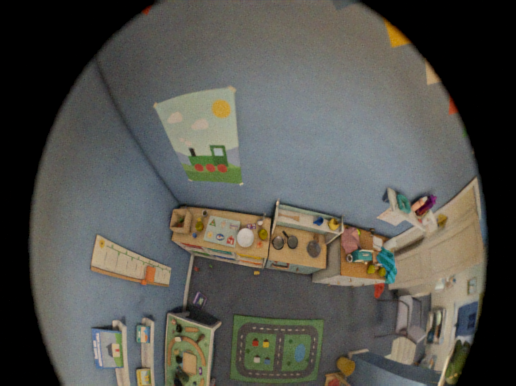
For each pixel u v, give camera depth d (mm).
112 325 504
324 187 830
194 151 710
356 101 318
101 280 459
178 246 1407
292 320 1655
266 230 1213
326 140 537
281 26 153
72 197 211
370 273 1030
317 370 1478
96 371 246
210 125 556
